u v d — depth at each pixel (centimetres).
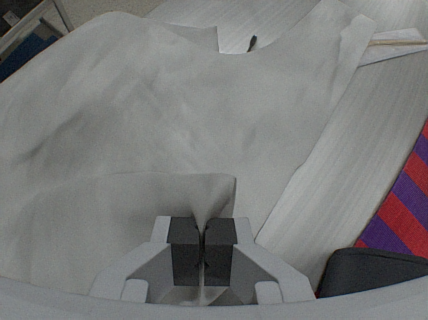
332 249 15.9
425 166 17.3
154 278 7.5
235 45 20.9
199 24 21.7
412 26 23.1
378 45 21.5
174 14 22.1
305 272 15.5
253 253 7.6
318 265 15.6
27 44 114.6
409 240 15.6
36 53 102.1
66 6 146.9
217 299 15.0
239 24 21.7
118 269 6.6
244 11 22.3
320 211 16.7
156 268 7.6
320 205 16.9
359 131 18.6
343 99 19.4
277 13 22.3
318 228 16.4
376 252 12.9
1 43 72.1
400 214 16.2
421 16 24.0
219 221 9.3
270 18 22.0
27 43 114.8
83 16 142.4
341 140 18.3
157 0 145.0
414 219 16.0
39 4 76.0
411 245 15.4
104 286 6.0
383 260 12.7
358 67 20.5
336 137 18.4
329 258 15.7
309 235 16.2
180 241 8.2
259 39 21.2
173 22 21.8
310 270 15.5
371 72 20.4
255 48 20.8
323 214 16.7
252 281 7.5
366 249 13.2
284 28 21.7
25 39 115.8
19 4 80.7
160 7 22.5
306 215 16.7
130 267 6.8
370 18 22.8
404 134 18.6
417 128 18.8
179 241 8.2
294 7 22.7
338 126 18.7
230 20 21.9
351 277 12.7
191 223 9.1
